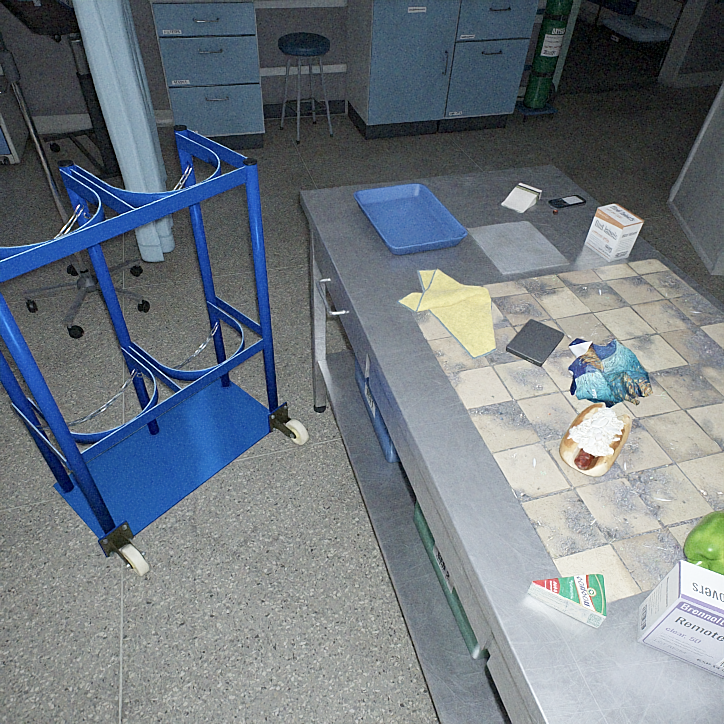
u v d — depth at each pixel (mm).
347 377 1905
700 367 1105
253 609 1602
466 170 3708
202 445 2003
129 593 1623
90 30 1727
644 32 5363
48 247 1120
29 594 1613
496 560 798
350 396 1842
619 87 5003
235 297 2634
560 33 3999
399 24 3497
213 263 2827
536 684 686
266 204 3280
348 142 3957
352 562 1714
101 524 1624
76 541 1731
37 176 3400
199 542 1742
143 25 3626
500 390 1038
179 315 2524
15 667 1479
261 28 3822
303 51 3533
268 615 1592
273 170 3598
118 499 1834
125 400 2148
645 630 710
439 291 1236
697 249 3070
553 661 706
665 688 691
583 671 699
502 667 799
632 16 5681
